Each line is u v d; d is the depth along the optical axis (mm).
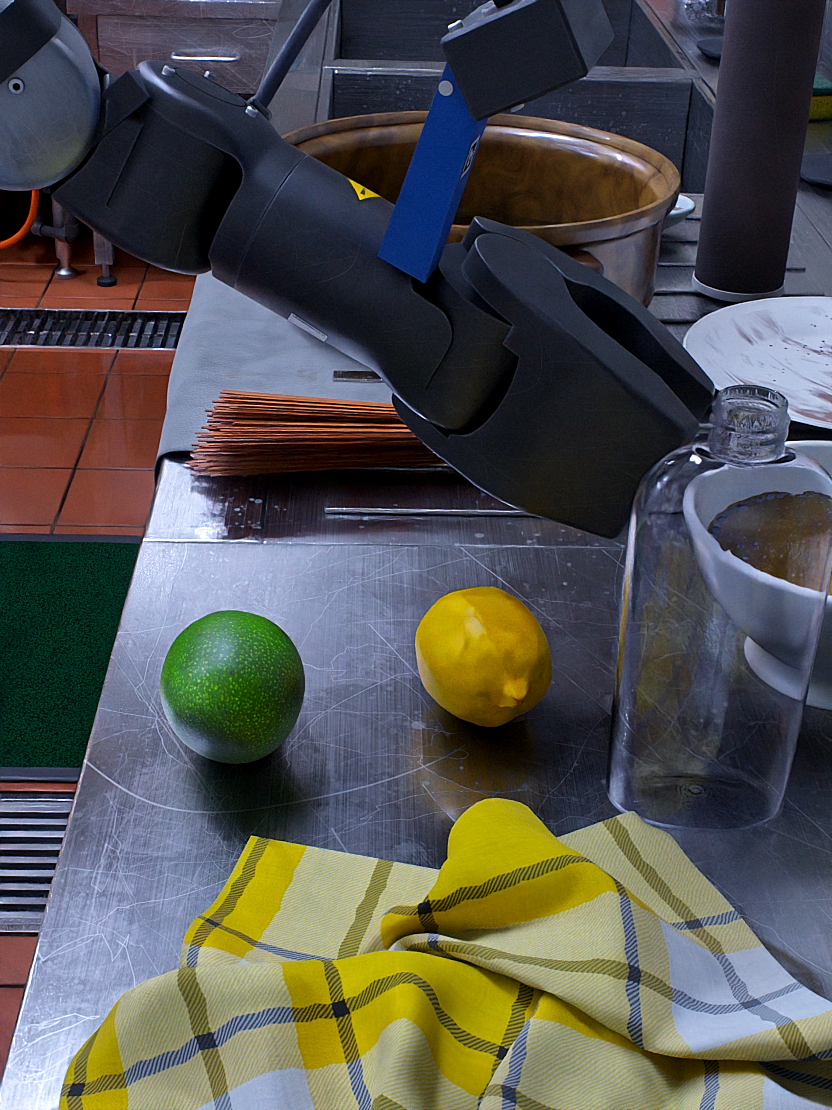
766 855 596
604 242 947
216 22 3181
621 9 2066
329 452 857
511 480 665
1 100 619
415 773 632
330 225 650
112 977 531
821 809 621
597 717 669
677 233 1217
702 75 1685
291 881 573
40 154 633
